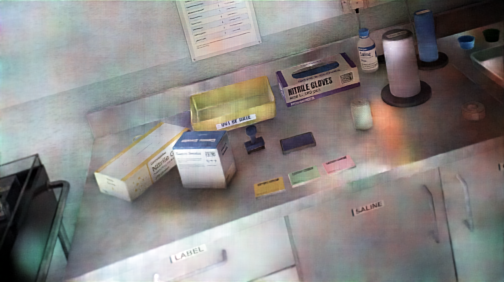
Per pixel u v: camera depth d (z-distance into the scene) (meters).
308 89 1.779
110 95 1.838
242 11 1.848
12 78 1.756
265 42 1.905
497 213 1.538
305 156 1.523
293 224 1.408
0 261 1.469
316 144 1.565
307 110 1.741
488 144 1.450
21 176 1.774
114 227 1.421
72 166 1.878
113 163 1.566
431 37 1.822
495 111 1.554
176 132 1.648
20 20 1.713
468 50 1.906
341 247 1.459
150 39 1.815
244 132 1.696
